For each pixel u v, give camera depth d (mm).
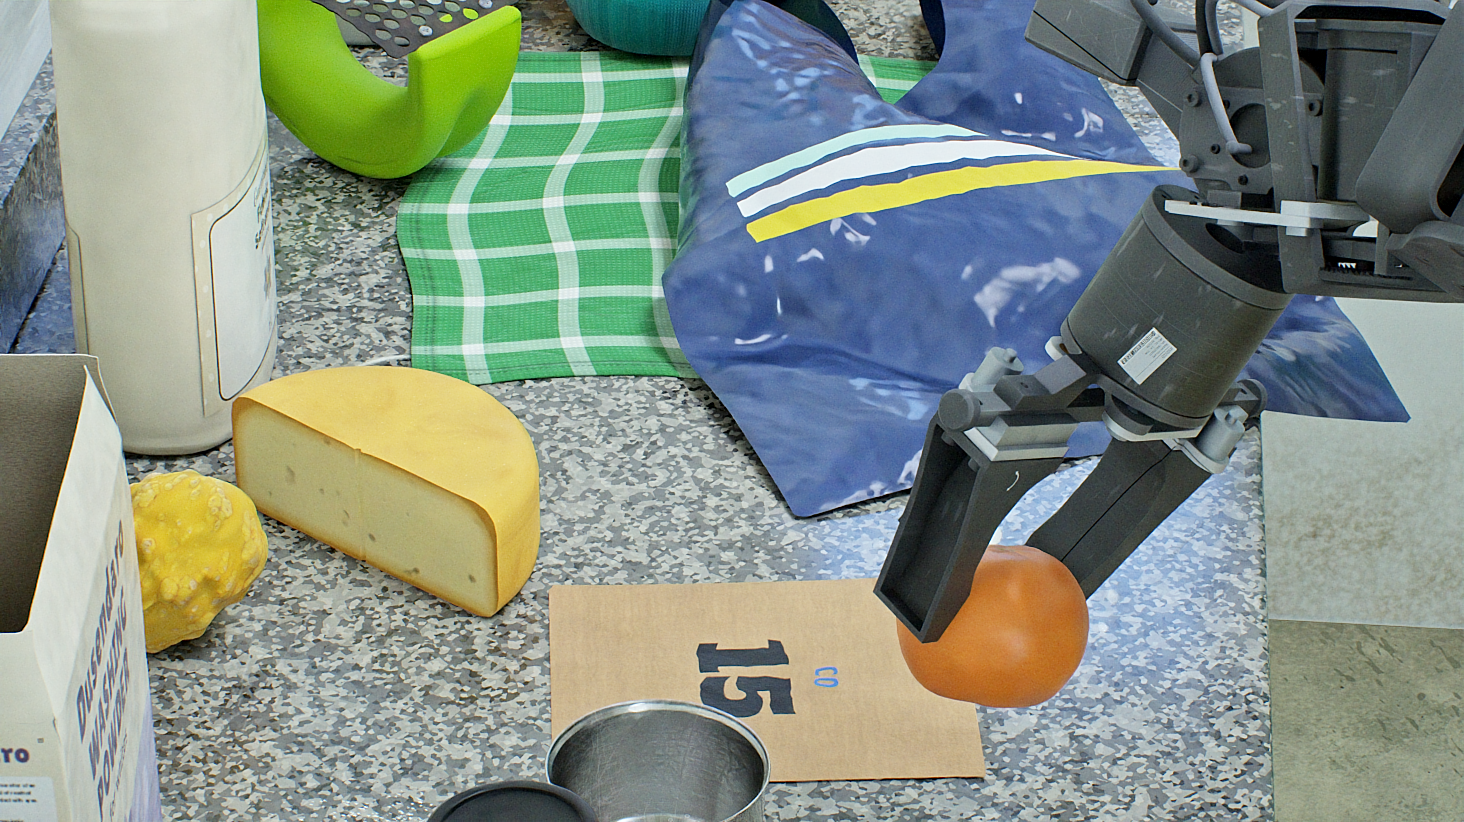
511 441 1552
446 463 1537
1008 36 1904
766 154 1758
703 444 1654
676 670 1511
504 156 1869
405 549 1552
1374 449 3040
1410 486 3055
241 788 1441
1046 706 1498
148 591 1481
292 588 1555
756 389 1663
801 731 1479
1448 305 2969
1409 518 3071
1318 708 3023
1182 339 1218
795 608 1549
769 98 1794
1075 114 1889
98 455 1265
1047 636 1260
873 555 1585
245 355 1634
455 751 1465
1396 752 2974
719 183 1753
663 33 1934
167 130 1551
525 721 1482
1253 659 1527
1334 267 1170
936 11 1999
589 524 1600
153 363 1606
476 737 1473
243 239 1611
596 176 1853
